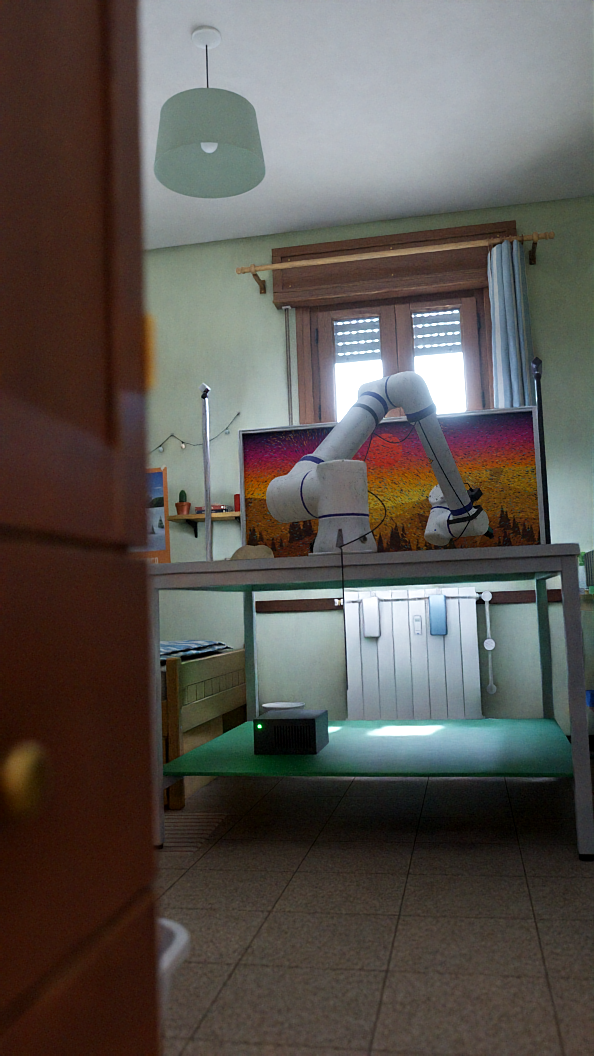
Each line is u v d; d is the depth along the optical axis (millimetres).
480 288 4314
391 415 4333
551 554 2435
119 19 667
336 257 4246
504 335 3983
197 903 2145
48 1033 476
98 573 577
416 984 1641
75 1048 506
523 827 2740
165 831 2845
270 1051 1411
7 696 455
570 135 3682
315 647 4333
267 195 4128
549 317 4239
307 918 2013
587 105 3458
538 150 3798
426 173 3971
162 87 3237
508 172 3987
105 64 652
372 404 3060
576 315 4214
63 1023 494
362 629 4167
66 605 528
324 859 2479
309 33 2961
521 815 2892
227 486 4493
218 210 4265
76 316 578
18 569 474
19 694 467
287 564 2595
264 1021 1516
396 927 1936
